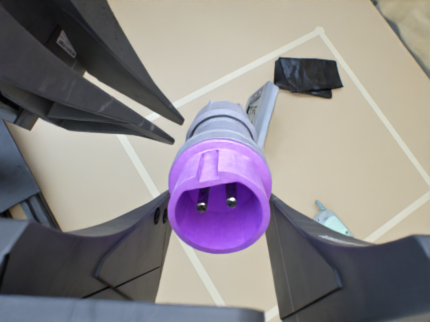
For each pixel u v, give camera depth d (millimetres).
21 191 438
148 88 142
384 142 572
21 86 90
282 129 551
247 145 117
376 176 555
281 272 109
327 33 610
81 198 481
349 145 562
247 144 116
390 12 619
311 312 79
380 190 550
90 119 143
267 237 136
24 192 439
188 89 545
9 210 464
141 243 92
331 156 552
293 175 535
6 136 452
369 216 536
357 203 539
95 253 61
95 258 61
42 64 93
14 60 84
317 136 557
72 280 52
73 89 108
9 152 448
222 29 581
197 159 111
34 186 442
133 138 513
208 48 568
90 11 105
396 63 615
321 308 71
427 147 582
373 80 599
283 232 105
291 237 95
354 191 543
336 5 628
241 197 133
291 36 597
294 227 91
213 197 134
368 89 593
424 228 545
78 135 502
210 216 133
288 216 101
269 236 131
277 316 480
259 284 487
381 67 608
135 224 87
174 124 527
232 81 559
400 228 539
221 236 119
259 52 580
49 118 141
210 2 590
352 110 578
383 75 605
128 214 97
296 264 89
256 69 571
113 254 69
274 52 584
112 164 499
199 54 563
